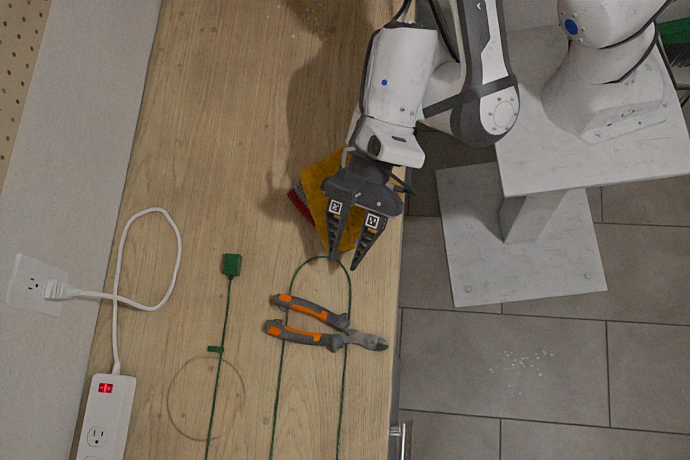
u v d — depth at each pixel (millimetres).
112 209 1007
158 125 1063
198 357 931
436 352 1766
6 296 763
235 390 908
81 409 930
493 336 1759
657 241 1779
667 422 1634
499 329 1762
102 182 973
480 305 1790
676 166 1031
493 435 1680
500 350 1744
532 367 1720
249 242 976
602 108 985
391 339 901
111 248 1010
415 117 807
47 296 826
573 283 1762
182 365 930
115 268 992
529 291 1771
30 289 800
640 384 1670
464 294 1793
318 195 932
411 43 747
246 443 884
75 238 906
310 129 1022
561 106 1040
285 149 1017
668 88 1074
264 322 934
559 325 1744
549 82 1077
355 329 913
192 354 933
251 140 1031
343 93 1035
